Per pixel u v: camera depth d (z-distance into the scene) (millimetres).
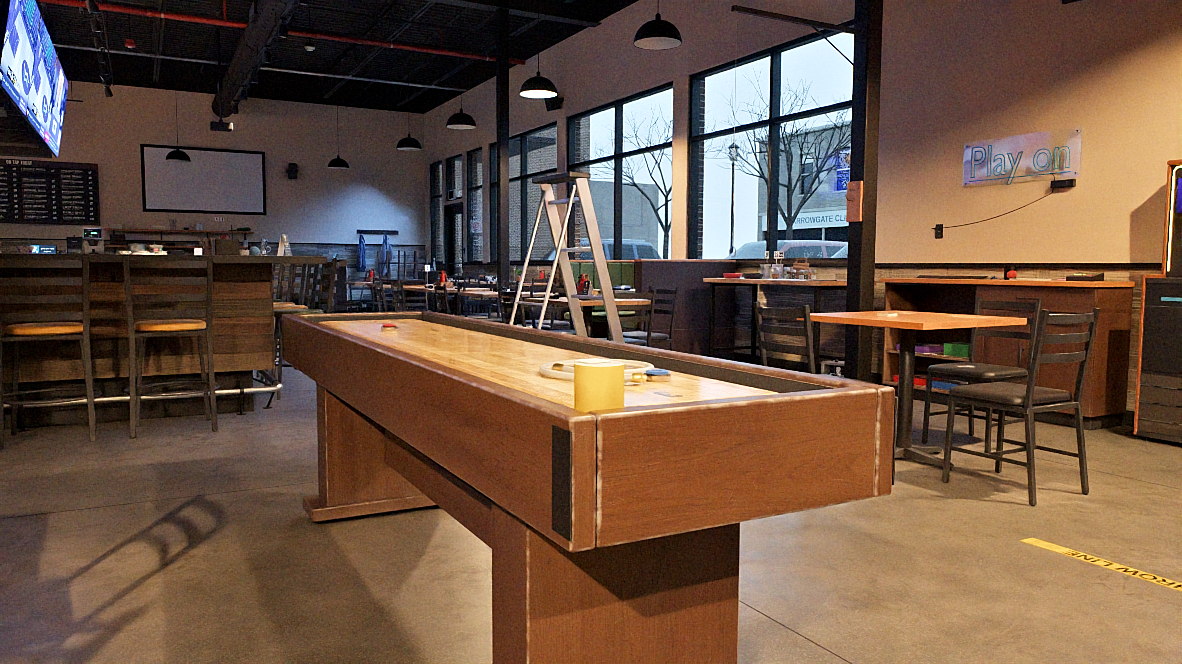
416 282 10960
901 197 6866
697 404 1287
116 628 2304
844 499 1443
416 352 2270
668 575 1680
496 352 2280
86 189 15183
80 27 13563
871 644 2227
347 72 16571
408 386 1885
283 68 14250
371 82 16434
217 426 5014
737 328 8798
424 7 10823
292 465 4181
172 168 15824
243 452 4465
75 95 15032
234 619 2366
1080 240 5573
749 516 1342
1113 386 5229
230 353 5514
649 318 6117
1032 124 5843
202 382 5301
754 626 2335
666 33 6828
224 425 5209
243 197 16458
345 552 2921
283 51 14960
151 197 15690
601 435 1198
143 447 4575
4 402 4516
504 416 1387
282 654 2155
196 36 14000
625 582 1632
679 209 9686
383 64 15945
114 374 5194
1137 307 5256
